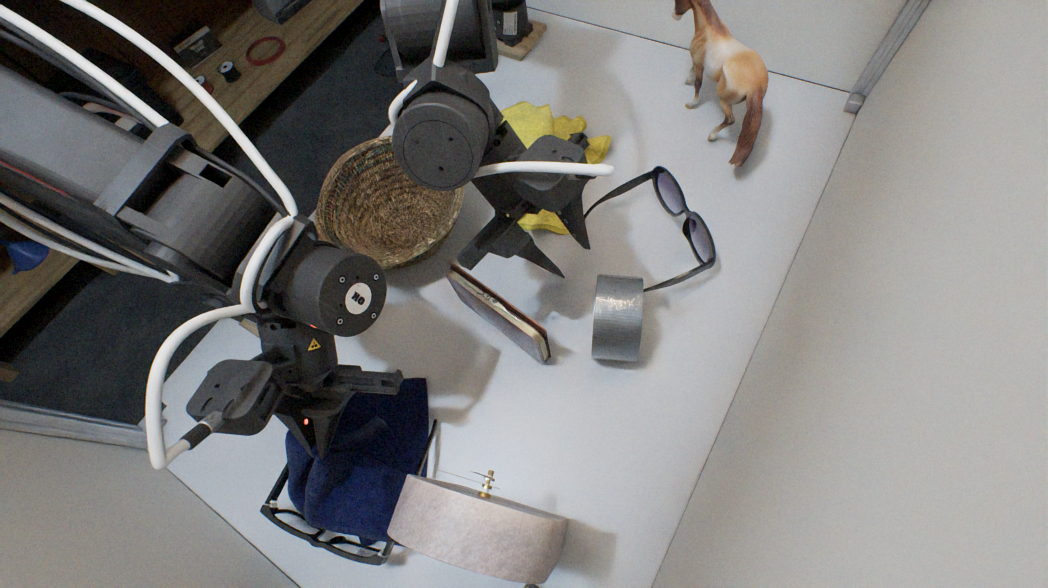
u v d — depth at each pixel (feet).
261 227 1.093
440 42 0.976
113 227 1.349
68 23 5.153
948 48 1.143
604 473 1.614
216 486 1.767
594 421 1.692
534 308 1.912
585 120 2.190
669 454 1.614
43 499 1.227
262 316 1.197
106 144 0.953
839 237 1.291
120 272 5.301
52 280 4.793
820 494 0.655
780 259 1.867
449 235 1.959
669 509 1.543
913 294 0.676
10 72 0.932
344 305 1.081
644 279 1.905
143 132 5.144
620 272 1.932
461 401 1.786
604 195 2.104
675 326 1.805
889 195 1.027
